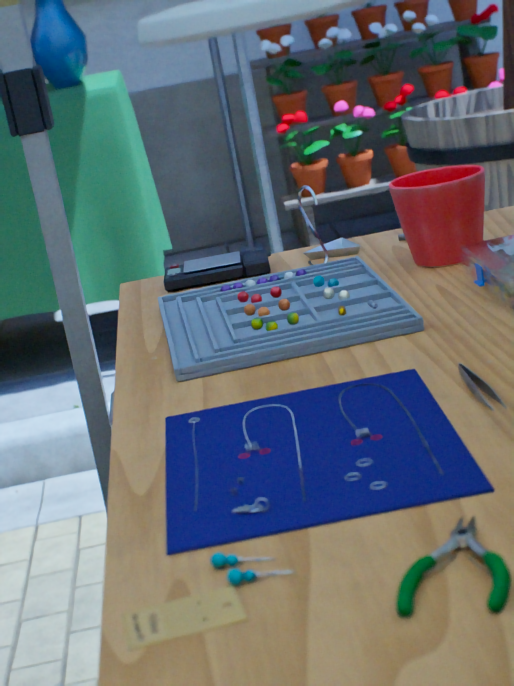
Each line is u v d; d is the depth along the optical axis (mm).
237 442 1120
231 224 5357
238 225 5360
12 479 3481
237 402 1234
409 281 1549
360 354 1308
